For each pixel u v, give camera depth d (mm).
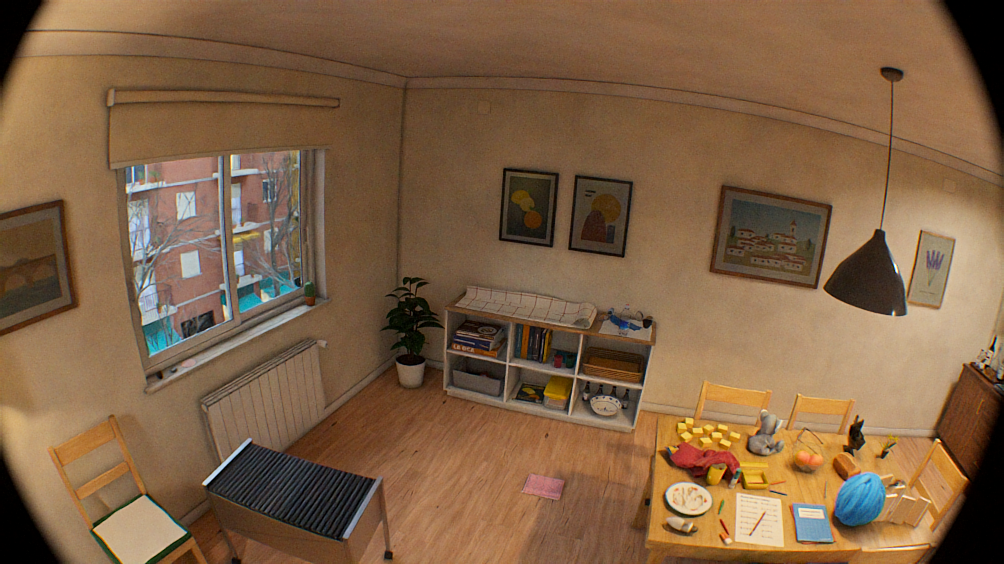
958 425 2197
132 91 1373
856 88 1523
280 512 1567
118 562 1085
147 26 1236
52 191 1135
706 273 3175
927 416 2658
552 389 3448
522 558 2077
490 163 3513
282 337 2677
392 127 3531
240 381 2232
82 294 1336
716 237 3069
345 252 3223
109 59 1242
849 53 1115
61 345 1233
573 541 2202
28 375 1059
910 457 2466
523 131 3371
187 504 1900
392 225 3801
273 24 1577
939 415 2601
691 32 1441
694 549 1322
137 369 1642
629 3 1248
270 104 2236
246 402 2249
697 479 1678
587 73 2759
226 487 1627
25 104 918
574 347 3626
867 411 2896
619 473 2791
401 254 3957
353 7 1446
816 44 1157
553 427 3318
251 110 2113
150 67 1460
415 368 3676
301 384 2725
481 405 3571
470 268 3777
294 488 1730
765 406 2106
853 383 2910
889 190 2509
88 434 1285
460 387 3655
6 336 962
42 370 1131
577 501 2530
